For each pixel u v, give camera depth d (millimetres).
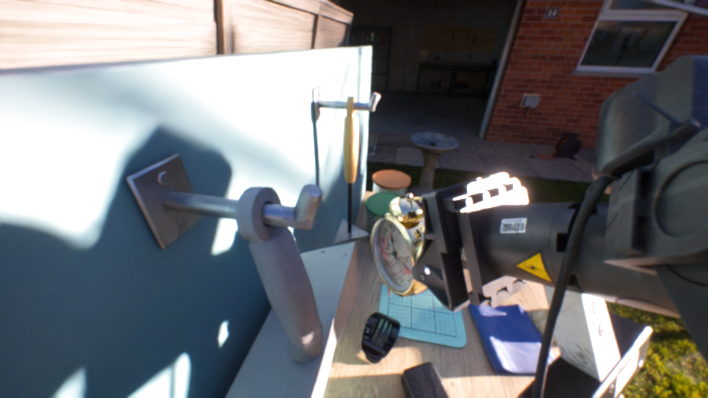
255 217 109
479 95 8040
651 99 134
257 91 194
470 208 187
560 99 3744
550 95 3741
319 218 404
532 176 3120
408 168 3234
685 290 78
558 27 3340
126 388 117
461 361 476
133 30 361
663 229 83
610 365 161
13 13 250
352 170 360
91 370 102
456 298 208
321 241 432
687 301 76
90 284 98
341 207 572
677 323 1484
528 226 164
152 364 129
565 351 169
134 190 107
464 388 439
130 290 114
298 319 141
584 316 156
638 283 119
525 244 163
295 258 129
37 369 85
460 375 456
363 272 655
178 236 132
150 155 116
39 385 86
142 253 117
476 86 7971
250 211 106
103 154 97
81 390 99
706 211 71
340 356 479
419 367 432
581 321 158
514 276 183
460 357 482
